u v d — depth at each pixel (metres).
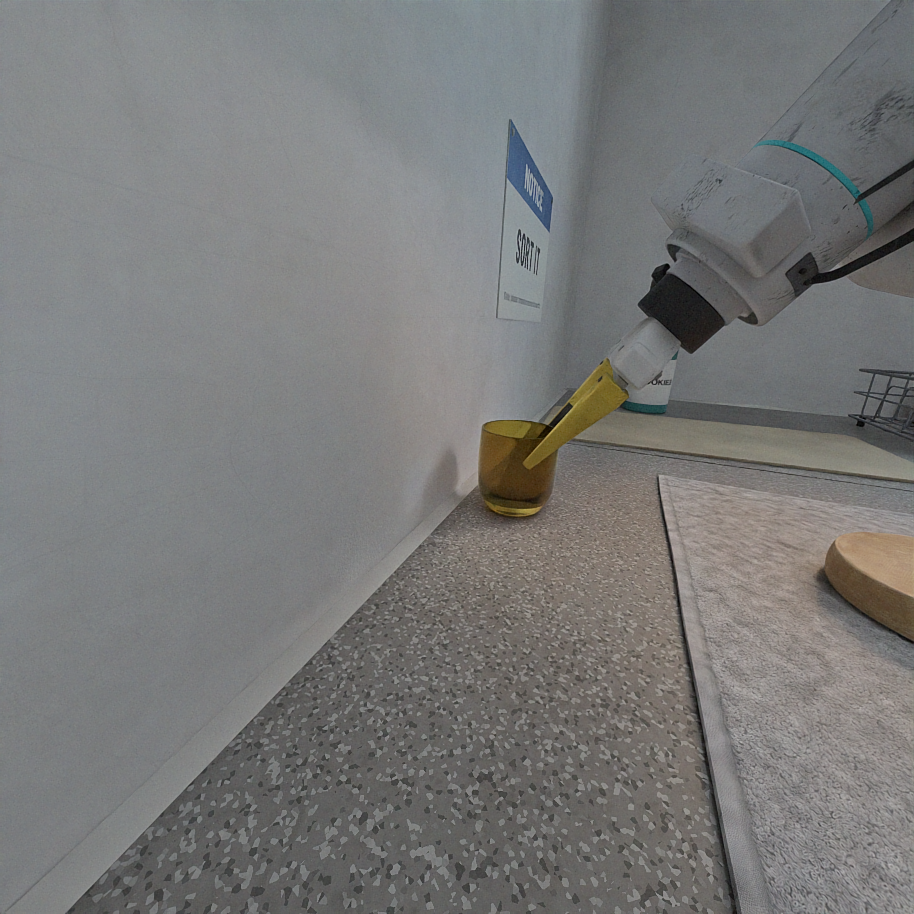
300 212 0.184
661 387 0.912
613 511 0.420
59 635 0.122
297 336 0.194
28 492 0.110
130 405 0.131
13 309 0.102
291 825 0.149
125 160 0.119
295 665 0.216
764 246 0.234
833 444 0.705
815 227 0.240
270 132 0.163
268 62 0.157
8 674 0.112
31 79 0.098
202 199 0.142
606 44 0.971
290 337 0.190
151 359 0.135
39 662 0.119
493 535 0.362
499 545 0.346
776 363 1.027
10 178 0.098
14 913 0.119
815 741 0.183
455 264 0.351
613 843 0.147
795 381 1.023
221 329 0.157
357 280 0.230
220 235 0.150
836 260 0.257
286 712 0.192
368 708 0.196
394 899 0.130
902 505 0.464
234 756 0.171
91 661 0.132
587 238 1.109
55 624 0.121
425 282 0.305
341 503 0.249
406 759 0.173
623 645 0.241
